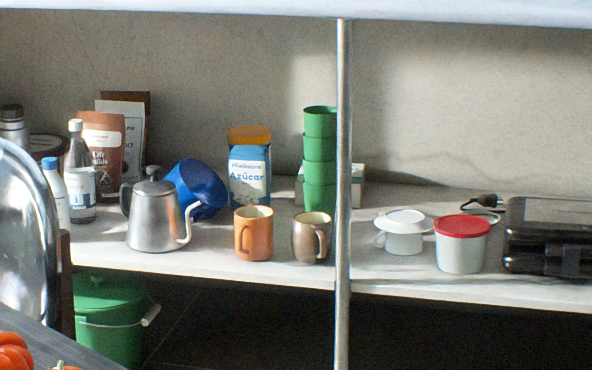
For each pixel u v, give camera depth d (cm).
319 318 304.4
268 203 282.3
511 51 279.0
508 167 288.4
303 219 257.5
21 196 156.6
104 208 289.5
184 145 313.7
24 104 324.5
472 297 236.9
